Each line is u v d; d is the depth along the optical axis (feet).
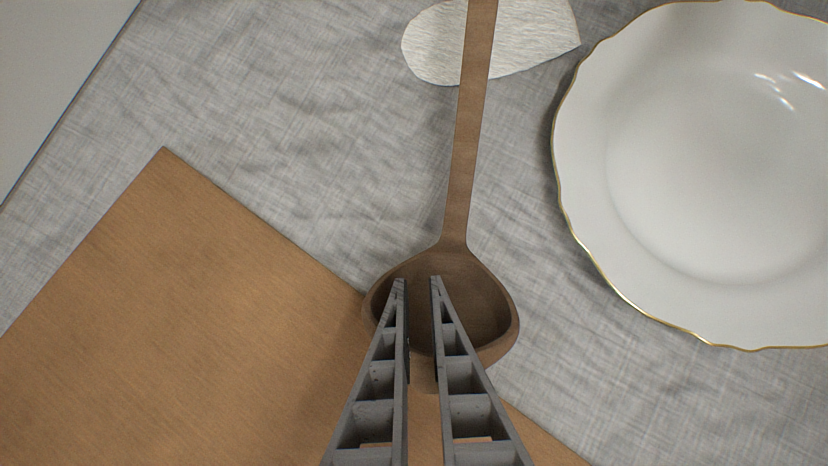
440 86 1.226
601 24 1.239
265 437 1.055
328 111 1.229
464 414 0.448
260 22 1.297
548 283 1.105
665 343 1.063
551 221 1.136
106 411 1.086
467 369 0.487
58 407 1.094
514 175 1.165
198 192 1.187
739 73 1.154
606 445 1.025
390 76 1.240
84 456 1.068
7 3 1.026
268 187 1.194
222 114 1.245
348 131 1.214
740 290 1.028
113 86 1.281
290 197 1.185
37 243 1.197
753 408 1.024
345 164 1.196
